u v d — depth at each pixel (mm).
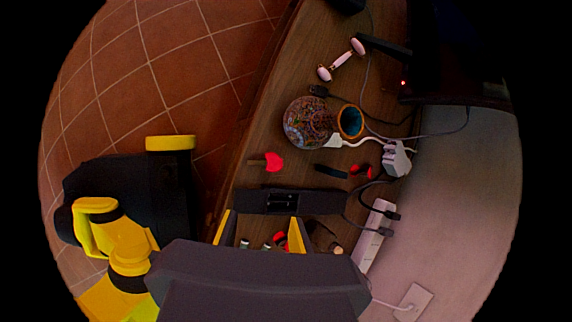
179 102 736
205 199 855
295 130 281
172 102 725
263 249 352
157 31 616
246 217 341
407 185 529
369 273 546
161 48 649
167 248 86
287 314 63
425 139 502
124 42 562
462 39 179
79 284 586
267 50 715
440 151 445
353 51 338
